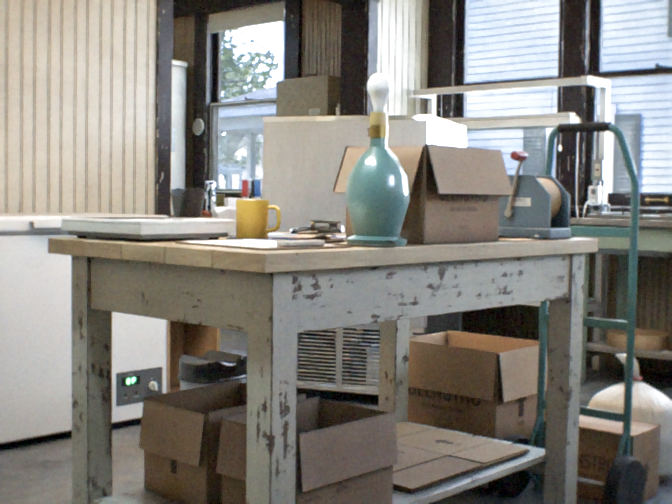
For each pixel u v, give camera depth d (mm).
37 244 3602
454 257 2256
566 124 2992
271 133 4544
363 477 2200
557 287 2669
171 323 4477
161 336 4048
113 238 2312
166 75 4787
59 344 3691
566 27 5671
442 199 2302
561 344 2738
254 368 1897
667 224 4662
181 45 8083
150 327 4004
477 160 2380
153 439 2344
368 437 2195
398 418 3168
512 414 3190
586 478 3060
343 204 4438
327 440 2096
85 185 4496
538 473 3048
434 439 2887
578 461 3078
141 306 2149
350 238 2151
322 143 4459
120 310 2203
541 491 3163
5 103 4178
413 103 6264
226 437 2174
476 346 3518
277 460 1889
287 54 7212
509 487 3065
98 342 2305
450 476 2509
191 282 2031
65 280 3698
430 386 3260
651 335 5190
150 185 4768
